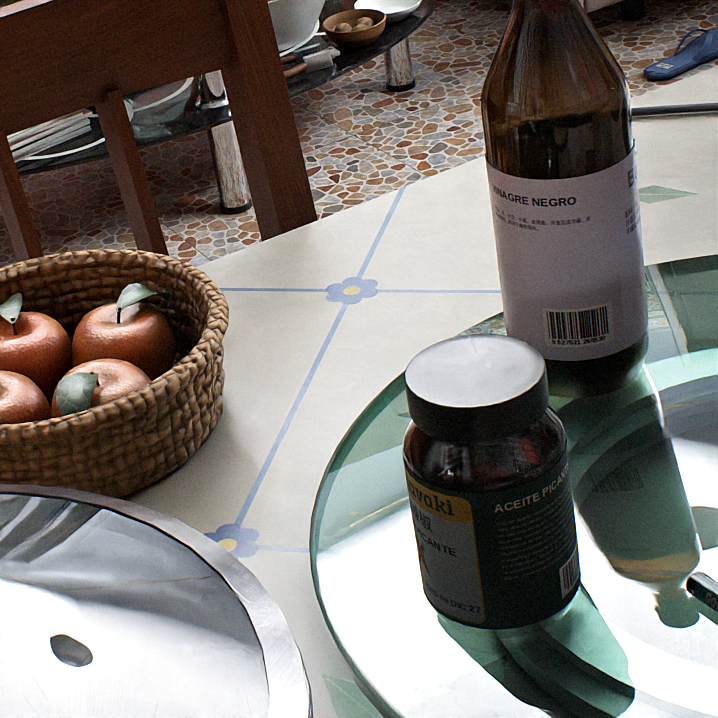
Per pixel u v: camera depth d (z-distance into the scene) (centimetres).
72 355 100.8
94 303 106.4
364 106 325.4
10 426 89.6
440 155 300.7
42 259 106.2
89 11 116.8
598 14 345.9
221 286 112.6
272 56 120.6
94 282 105.9
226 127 287.8
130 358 98.5
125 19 117.8
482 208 116.0
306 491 91.0
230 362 103.9
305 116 326.0
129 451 91.5
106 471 91.4
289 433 96.1
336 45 301.6
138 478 92.7
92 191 312.6
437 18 359.4
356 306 107.3
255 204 125.9
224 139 288.5
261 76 120.5
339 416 96.7
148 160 320.5
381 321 105.1
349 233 116.1
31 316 102.6
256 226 288.7
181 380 91.4
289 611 82.6
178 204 301.5
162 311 104.2
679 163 116.8
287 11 296.3
